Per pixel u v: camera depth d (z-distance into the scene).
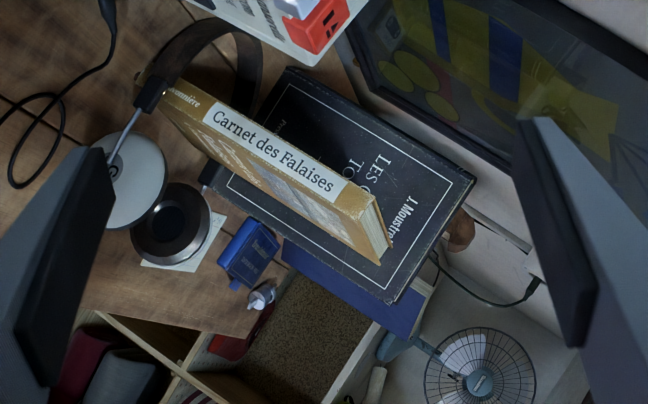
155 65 0.460
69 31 0.364
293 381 2.075
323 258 0.706
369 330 1.649
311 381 2.077
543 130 0.084
